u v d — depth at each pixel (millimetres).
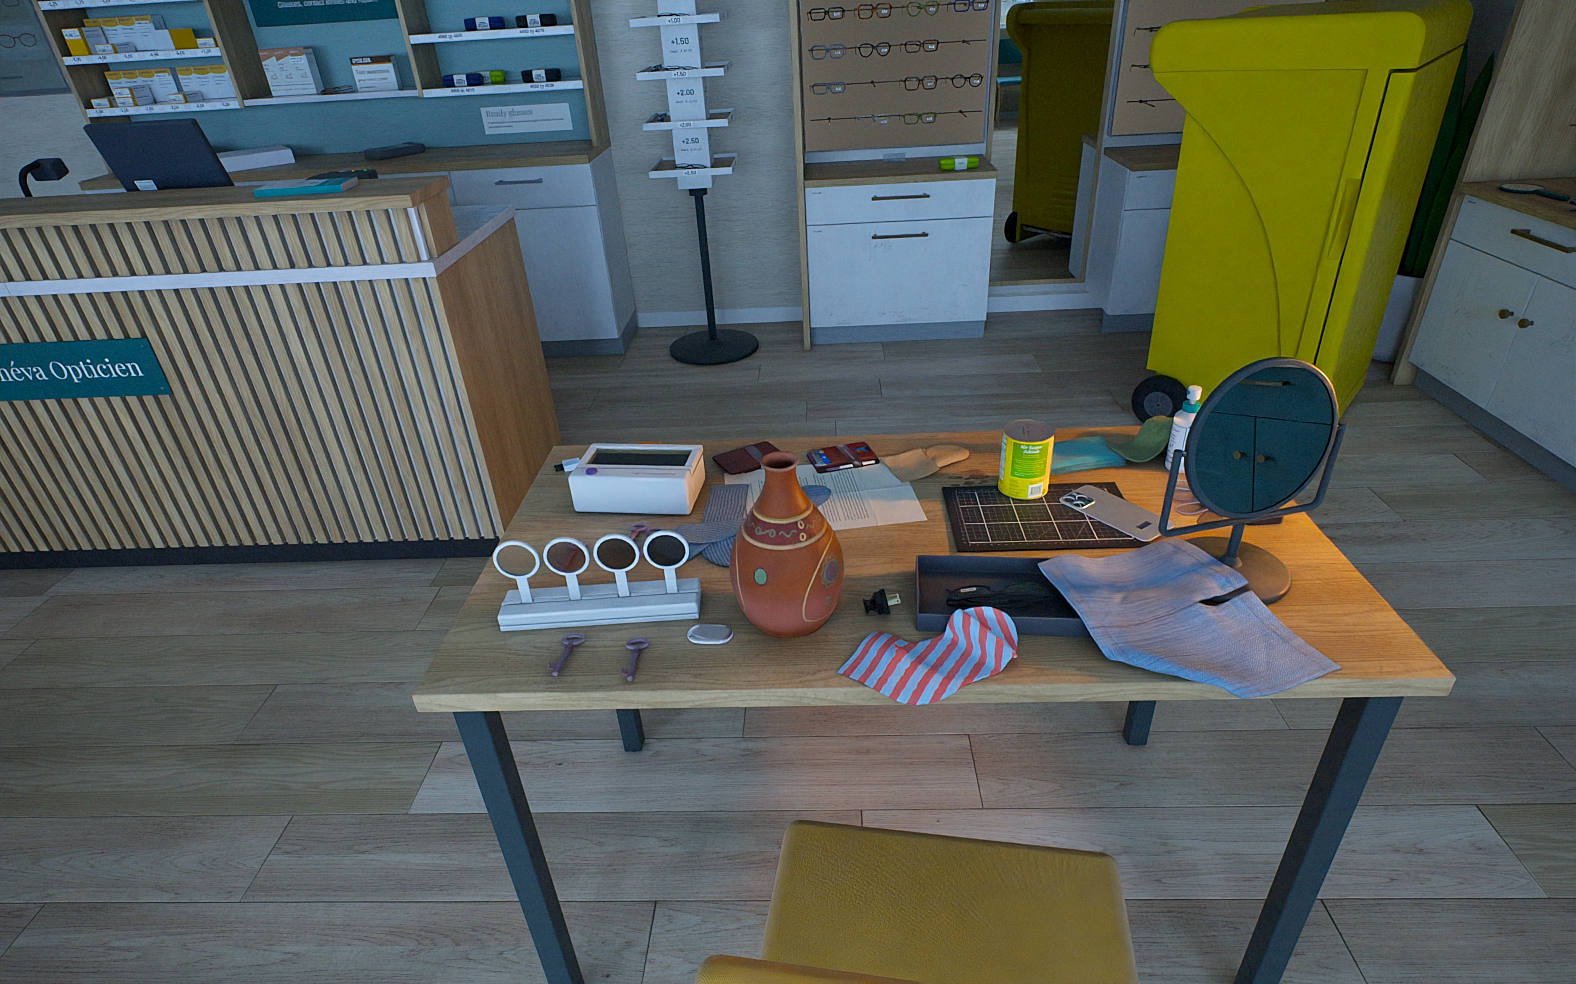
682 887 1621
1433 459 2813
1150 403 3058
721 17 3250
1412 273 3318
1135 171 3495
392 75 3641
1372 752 1047
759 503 1017
